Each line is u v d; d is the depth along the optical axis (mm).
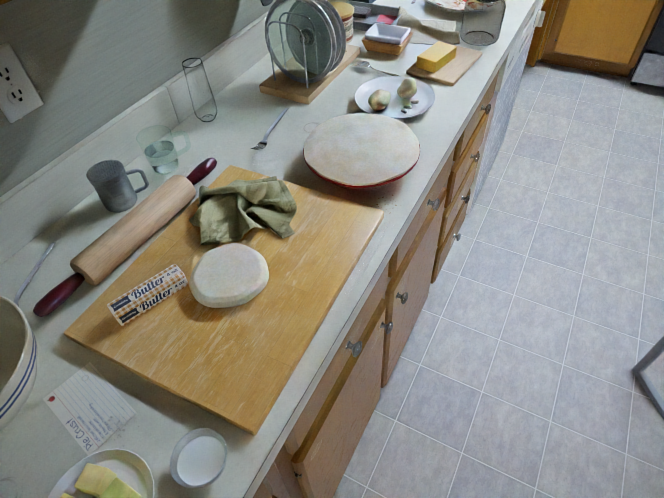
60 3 815
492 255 1996
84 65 892
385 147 931
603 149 2448
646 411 1525
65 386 683
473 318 1790
